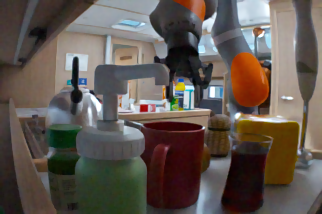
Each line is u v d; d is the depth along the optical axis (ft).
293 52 5.905
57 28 1.219
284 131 0.984
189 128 1.044
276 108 6.453
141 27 11.499
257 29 8.460
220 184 1.087
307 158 1.217
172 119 4.190
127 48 14.984
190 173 0.848
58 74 11.532
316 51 1.187
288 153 0.980
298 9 1.230
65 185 0.664
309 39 1.184
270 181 1.009
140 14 9.037
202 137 0.884
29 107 4.367
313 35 1.180
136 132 0.571
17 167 0.585
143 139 0.592
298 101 5.847
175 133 0.819
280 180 0.993
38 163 1.081
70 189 0.671
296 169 1.219
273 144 1.001
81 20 9.690
